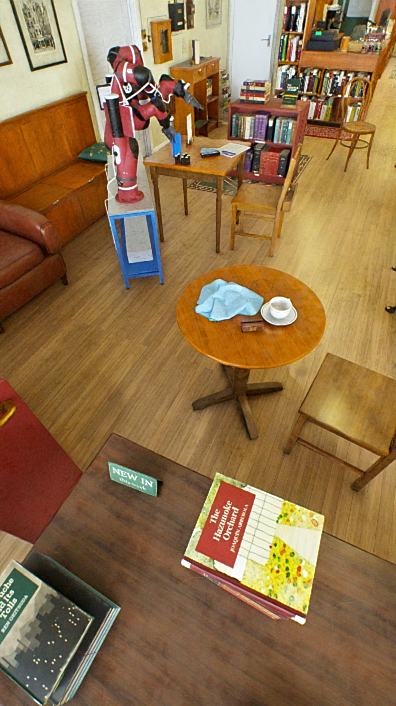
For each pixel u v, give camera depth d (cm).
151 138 448.6
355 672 66.8
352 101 520.1
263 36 522.8
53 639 60.2
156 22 371.9
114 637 71.7
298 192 378.4
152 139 451.3
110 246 313.7
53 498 143.8
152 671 67.9
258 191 279.9
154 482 87.5
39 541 84.7
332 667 67.5
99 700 65.1
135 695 65.5
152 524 86.8
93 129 349.8
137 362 220.3
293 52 490.7
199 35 470.6
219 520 68.0
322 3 511.9
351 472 169.0
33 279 240.3
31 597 64.5
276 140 359.2
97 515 88.5
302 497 161.7
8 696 65.6
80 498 91.5
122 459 98.6
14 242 237.5
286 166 379.9
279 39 516.7
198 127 476.6
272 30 512.6
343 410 141.0
